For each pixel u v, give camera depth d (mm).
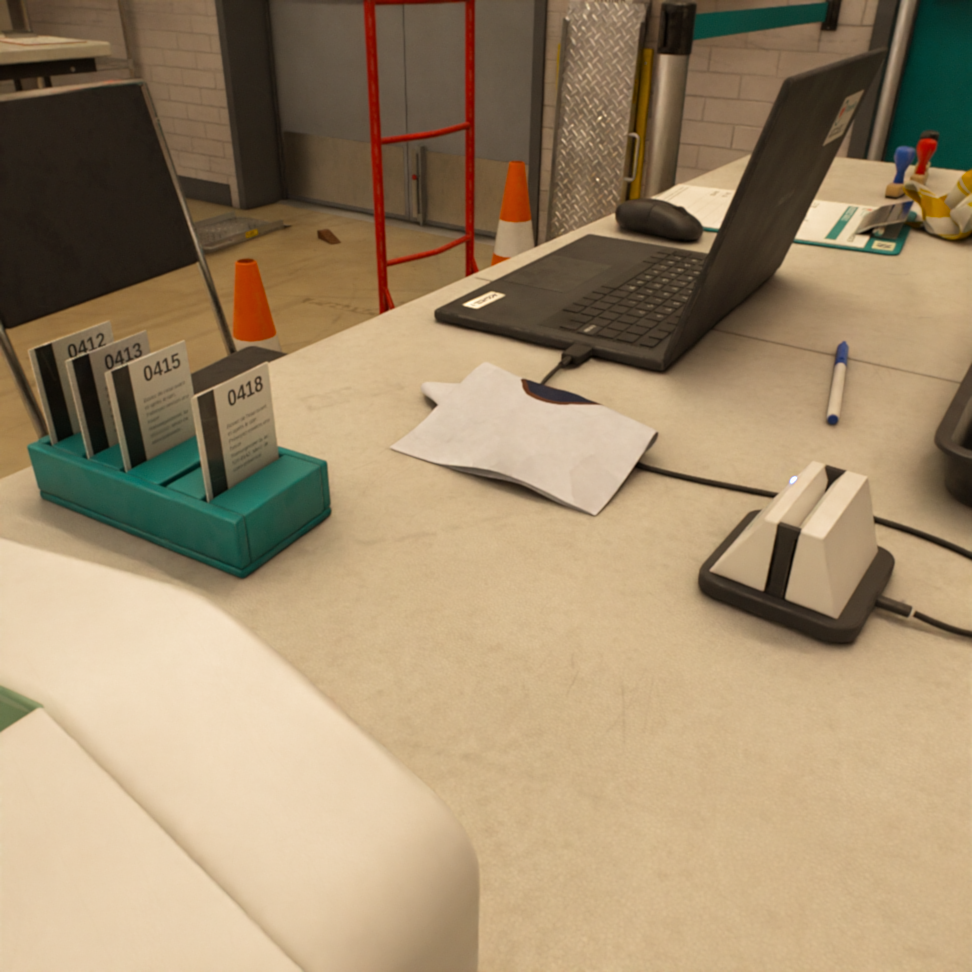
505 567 474
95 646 181
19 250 1181
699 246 1016
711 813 338
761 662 412
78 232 1254
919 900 308
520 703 387
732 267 706
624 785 349
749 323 800
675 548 491
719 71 2780
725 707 387
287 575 465
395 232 3868
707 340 763
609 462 551
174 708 171
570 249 955
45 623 192
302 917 152
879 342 764
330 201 4197
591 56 2944
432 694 391
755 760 361
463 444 577
